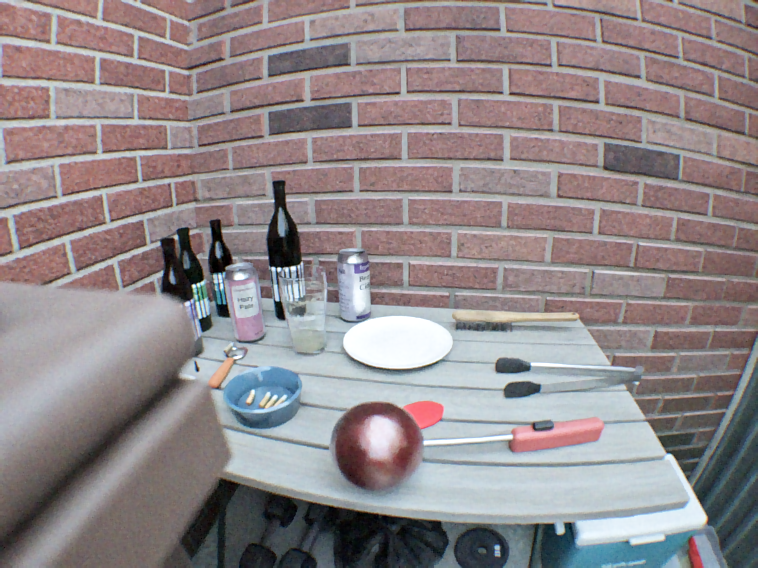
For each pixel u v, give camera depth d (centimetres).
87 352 7.3
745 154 55.5
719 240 64.5
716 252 65.8
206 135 82.4
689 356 76.0
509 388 48.5
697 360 75.7
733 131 55.2
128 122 62.3
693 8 47.7
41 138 42.0
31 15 32.1
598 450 36.8
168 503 8.8
